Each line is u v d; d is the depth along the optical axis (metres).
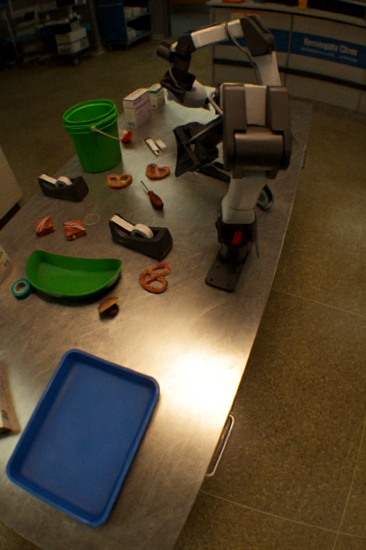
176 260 0.767
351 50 2.321
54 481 0.480
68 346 0.648
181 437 0.525
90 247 0.813
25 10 4.524
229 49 2.844
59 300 0.720
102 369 0.606
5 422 0.528
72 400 0.573
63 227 0.868
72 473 0.489
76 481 0.480
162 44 0.924
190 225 0.835
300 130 1.123
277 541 0.988
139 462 0.502
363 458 1.146
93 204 0.917
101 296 0.719
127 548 0.410
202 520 1.075
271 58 0.793
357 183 2.257
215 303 0.688
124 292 0.721
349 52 2.346
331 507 1.041
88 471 0.491
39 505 0.454
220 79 3.170
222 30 0.792
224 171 0.971
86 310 0.699
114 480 0.481
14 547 0.996
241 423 1.315
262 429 1.289
